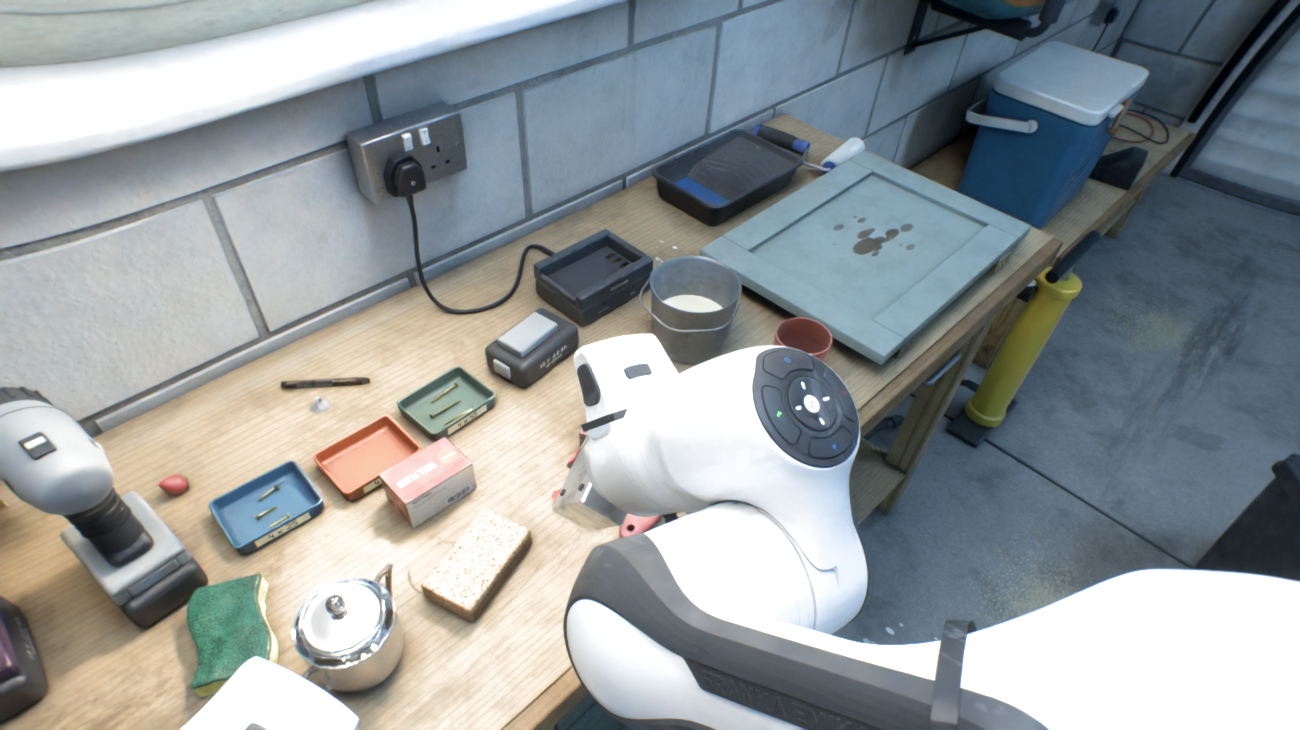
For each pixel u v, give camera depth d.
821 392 0.393
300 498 0.852
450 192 1.095
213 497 0.850
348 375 0.997
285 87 0.800
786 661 0.293
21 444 0.612
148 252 0.834
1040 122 1.940
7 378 0.807
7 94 0.714
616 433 0.476
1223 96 3.118
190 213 0.845
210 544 0.808
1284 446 2.229
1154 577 0.272
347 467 0.887
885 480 1.811
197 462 0.883
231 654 0.700
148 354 0.899
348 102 0.909
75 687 0.698
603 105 1.224
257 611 0.731
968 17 1.737
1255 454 2.199
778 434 0.369
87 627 0.737
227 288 0.927
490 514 0.823
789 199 1.285
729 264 1.144
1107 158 2.355
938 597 1.804
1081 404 2.301
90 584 0.768
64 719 0.680
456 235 1.148
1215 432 2.252
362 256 1.047
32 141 0.676
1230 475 2.135
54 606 0.751
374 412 0.954
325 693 0.365
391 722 0.692
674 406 0.421
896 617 1.760
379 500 0.862
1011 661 0.256
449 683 0.721
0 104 0.700
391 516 0.848
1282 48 2.995
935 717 0.249
